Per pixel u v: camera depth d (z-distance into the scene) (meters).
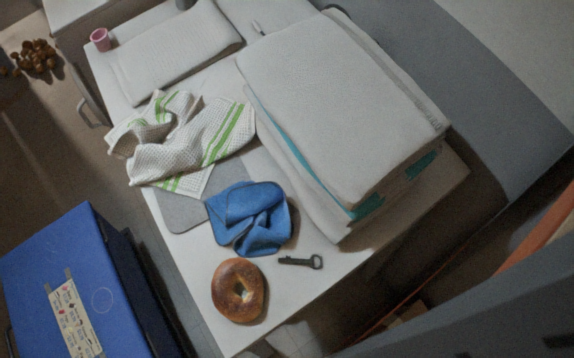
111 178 1.759
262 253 0.649
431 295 1.163
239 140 0.726
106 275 1.029
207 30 0.877
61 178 1.769
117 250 1.198
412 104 0.551
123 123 0.779
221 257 0.650
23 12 2.466
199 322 1.448
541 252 0.126
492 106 0.595
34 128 1.927
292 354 1.384
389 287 1.483
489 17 0.509
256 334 0.589
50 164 1.810
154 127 0.716
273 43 0.615
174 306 1.478
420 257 1.116
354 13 0.825
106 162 1.802
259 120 0.721
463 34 0.576
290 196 0.699
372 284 1.498
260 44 0.620
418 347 0.212
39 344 0.931
